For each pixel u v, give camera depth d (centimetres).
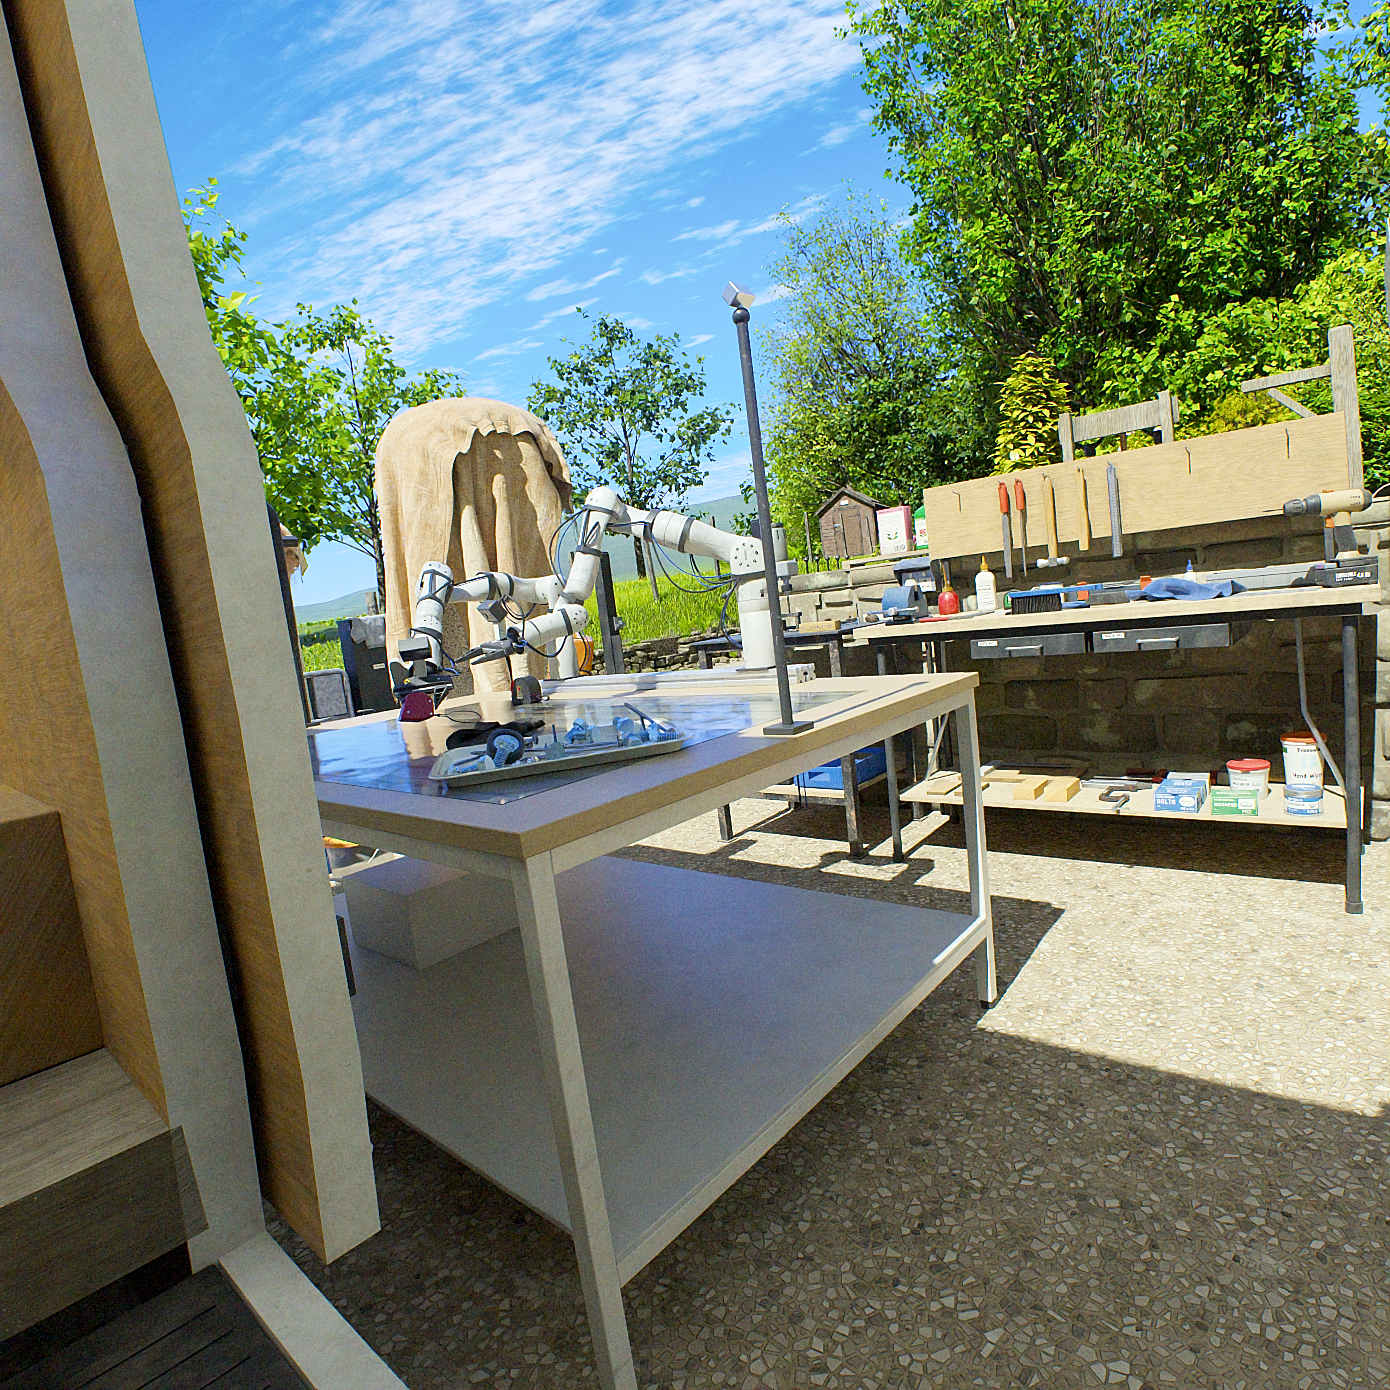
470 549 503.8
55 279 68.6
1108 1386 91.1
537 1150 117.0
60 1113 78.5
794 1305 110.0
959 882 263.5
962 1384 94.5
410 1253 127.7
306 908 74.4
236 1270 75.0
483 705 245.1
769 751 118.1
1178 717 279.2
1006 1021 176.9
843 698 160.5
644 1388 99.5
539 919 87.7
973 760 176.1
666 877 235.7
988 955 180.9
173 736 76.1
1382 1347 88.7
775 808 388.1
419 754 153.7
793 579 375.8
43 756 92.7
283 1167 79.6
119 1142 72.6
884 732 146.0
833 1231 123.0
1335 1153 121.9
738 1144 113.3
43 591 76.3
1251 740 265.2
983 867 179.2
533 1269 122.0
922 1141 140.9
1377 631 237.1
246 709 70.8
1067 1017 174.8
